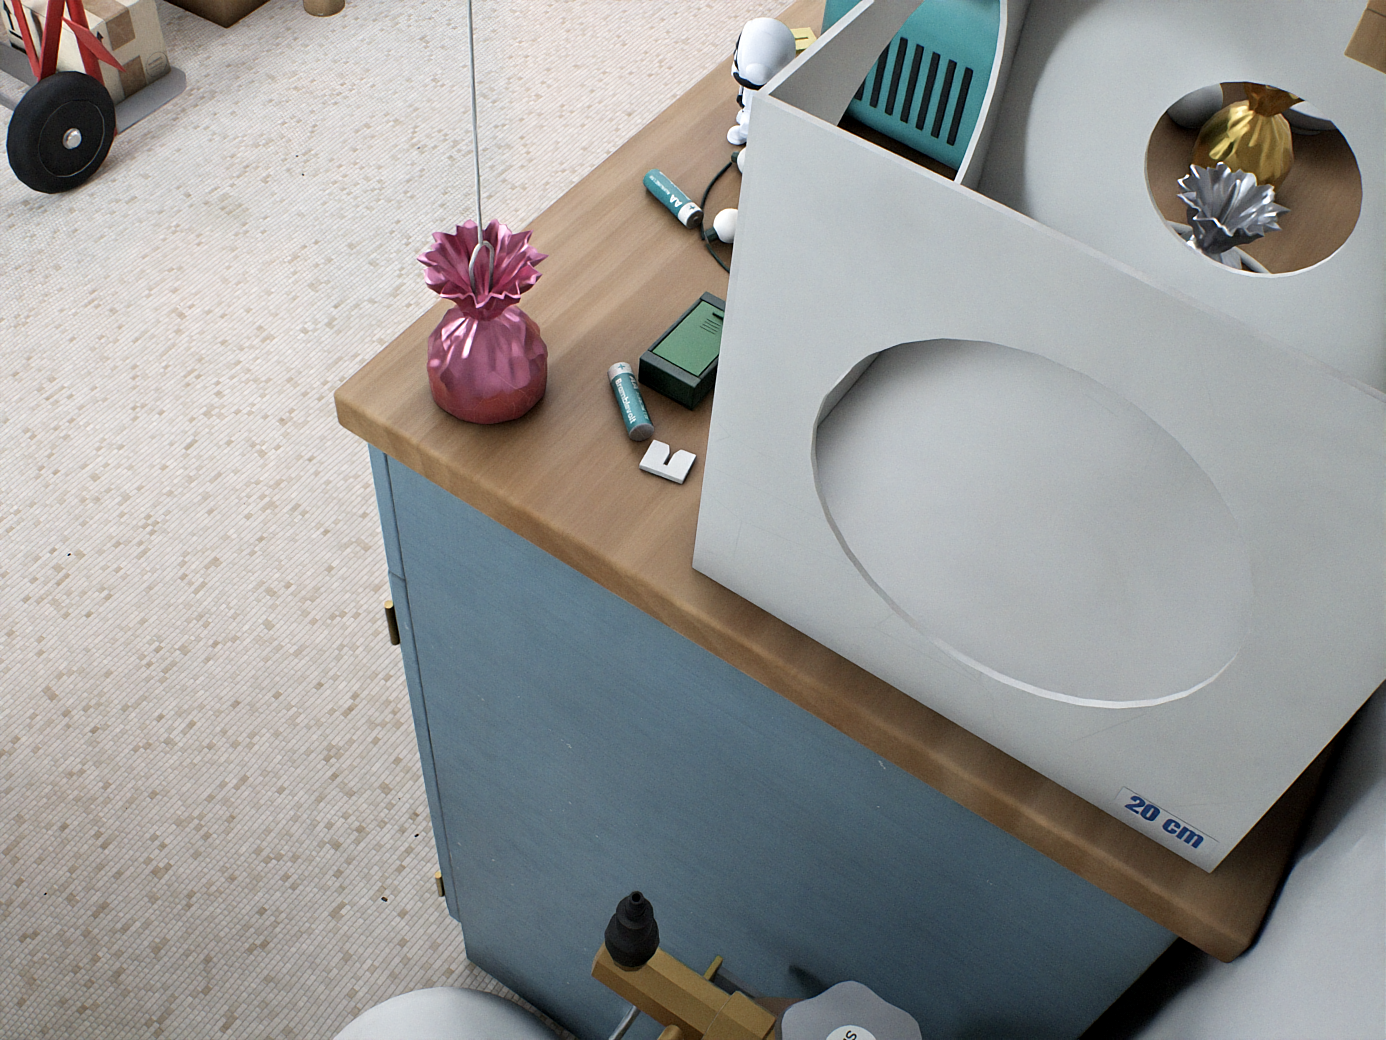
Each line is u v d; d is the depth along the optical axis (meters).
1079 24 0.744
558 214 0.914
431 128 2.354
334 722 1.686
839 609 0.703
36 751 1.633
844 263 0.546
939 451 0.810
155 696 1.689
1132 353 0.493
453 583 0.905
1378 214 0.714
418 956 1.524
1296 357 0.454
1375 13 0.485
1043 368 0.856
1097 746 0.655
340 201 2.232
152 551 1.813
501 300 0.740
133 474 1.885
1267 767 0.595
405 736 1.682
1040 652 0.734
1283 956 0.591
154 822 1.593
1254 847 0.678
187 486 1.879
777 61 0.909
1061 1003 0.810
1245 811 0.623
